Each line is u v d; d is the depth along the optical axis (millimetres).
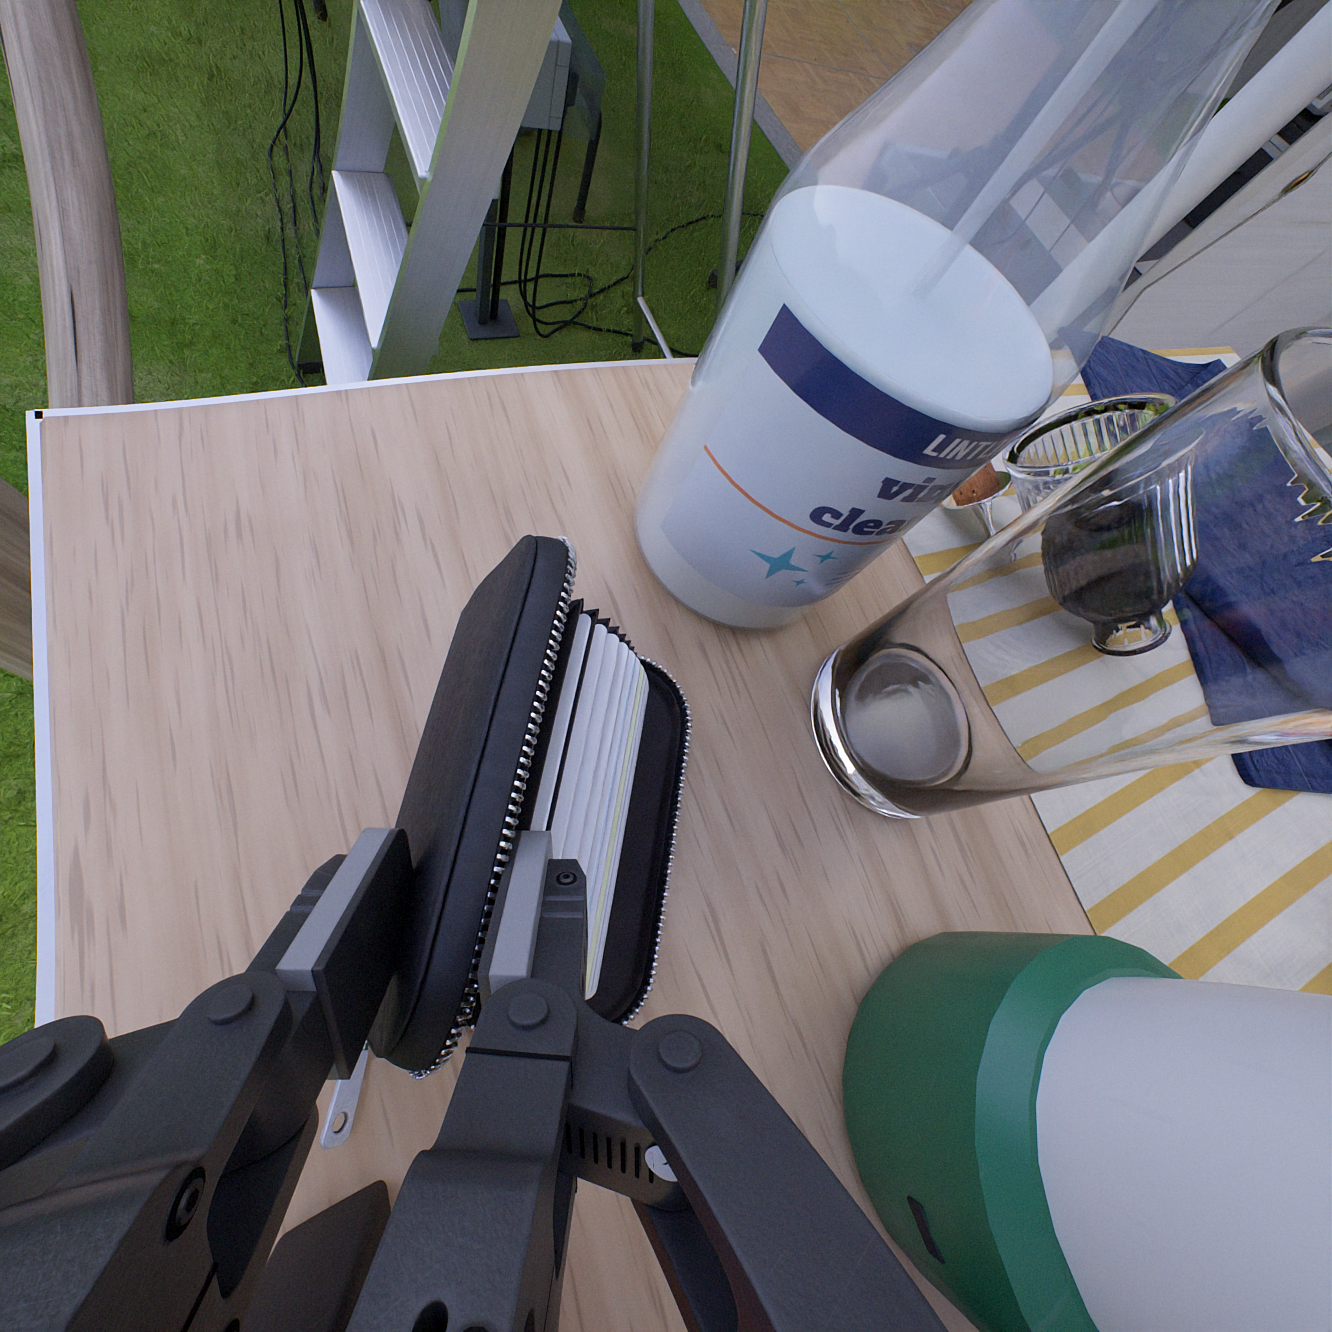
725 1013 167
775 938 179
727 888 181
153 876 141
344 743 167
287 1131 72
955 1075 130
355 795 163
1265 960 227
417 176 536
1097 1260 103
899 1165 138
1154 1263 95
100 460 177
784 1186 53
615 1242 138
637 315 1235
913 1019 151
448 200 544
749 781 197
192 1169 53
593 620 152
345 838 158
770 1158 55
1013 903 206
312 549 186
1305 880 250
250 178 1218
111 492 175
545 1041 68
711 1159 55
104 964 132
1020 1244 111
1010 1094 121
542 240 1052
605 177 1603
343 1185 129
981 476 252
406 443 211
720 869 183
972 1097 124
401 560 193
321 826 157
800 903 186
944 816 212
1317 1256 81
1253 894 239
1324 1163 84
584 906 97
